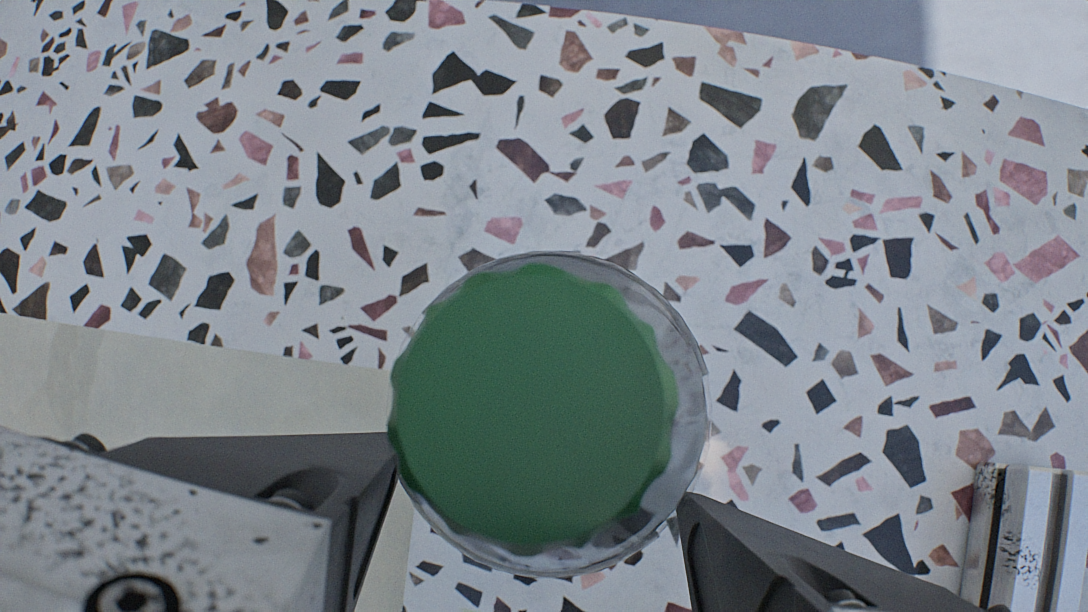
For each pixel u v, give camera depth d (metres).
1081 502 0.179
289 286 0.231
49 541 0.053
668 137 0.234
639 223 0.230
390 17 0.247
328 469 0.094
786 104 0.235
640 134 0.235
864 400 0.217
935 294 0.222
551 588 0.212
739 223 0.228
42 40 0.255
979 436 0.213
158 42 0.251
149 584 0.052
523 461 0.071
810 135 0.232
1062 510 0.181
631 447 0.071
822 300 0.223
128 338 0.231
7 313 0.235
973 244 0.224
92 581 0.051
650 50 0.240
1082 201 0.224
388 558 0.215
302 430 0.223
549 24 0.243
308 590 0.063
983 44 1.138
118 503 0.061
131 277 0.235
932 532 0.209
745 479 0.215
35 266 0.238
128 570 0.054
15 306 0.235
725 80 0.237
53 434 0.226
